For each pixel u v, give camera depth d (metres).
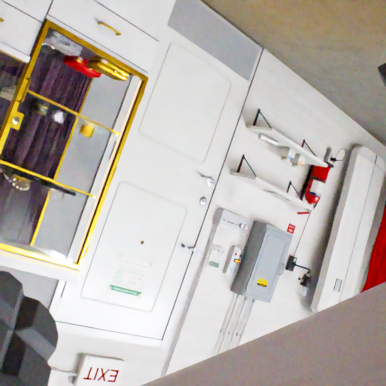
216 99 3.986
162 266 3.934
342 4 3.126
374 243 5.843
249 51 4.115
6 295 0.100
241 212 4.375
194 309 4.227
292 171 4.702
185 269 4.086
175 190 3.887
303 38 3.785
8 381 0.094
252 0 3.485
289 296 4.999
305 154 4.416
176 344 4.123
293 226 4.843
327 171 4.755
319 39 3.708
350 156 5.151
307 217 4.959
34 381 0.096
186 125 3.847
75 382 3.573
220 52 3.929
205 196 4.086
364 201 5.236
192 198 4.006
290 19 3.565
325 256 5.043
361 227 5.270
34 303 0.106
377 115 4.793
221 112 4.038
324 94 4.760
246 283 4.374
